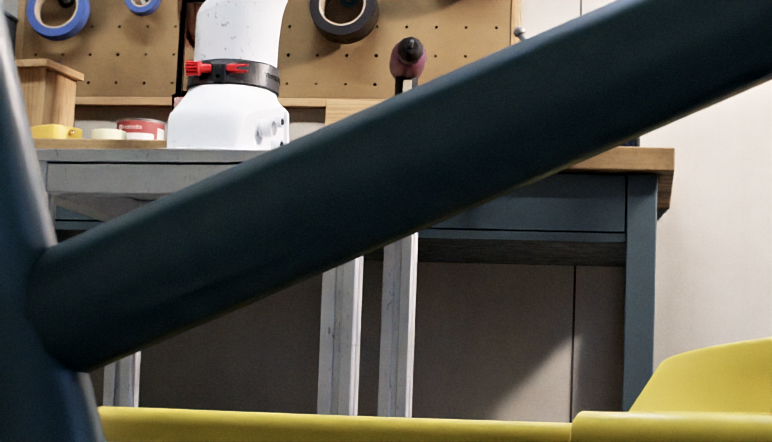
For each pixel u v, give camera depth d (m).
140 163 2.156
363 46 3.118
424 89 0.285
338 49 3.124
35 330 0.284
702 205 3.022
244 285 0.284
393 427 0.759
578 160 0.286
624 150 2.610
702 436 0.687
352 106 2.723
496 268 3.058
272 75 2.305
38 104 2.947
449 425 0.747
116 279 0.282
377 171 0.279
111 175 2.149
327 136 0.284
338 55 3.123
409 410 2.415
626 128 0.280
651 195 2.620
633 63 0.275
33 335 0.283
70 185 2.158
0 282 0.283
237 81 2.265
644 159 2.604
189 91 2.285
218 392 3.100
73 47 3.196
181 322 0.287
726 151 3.028
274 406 3.083
